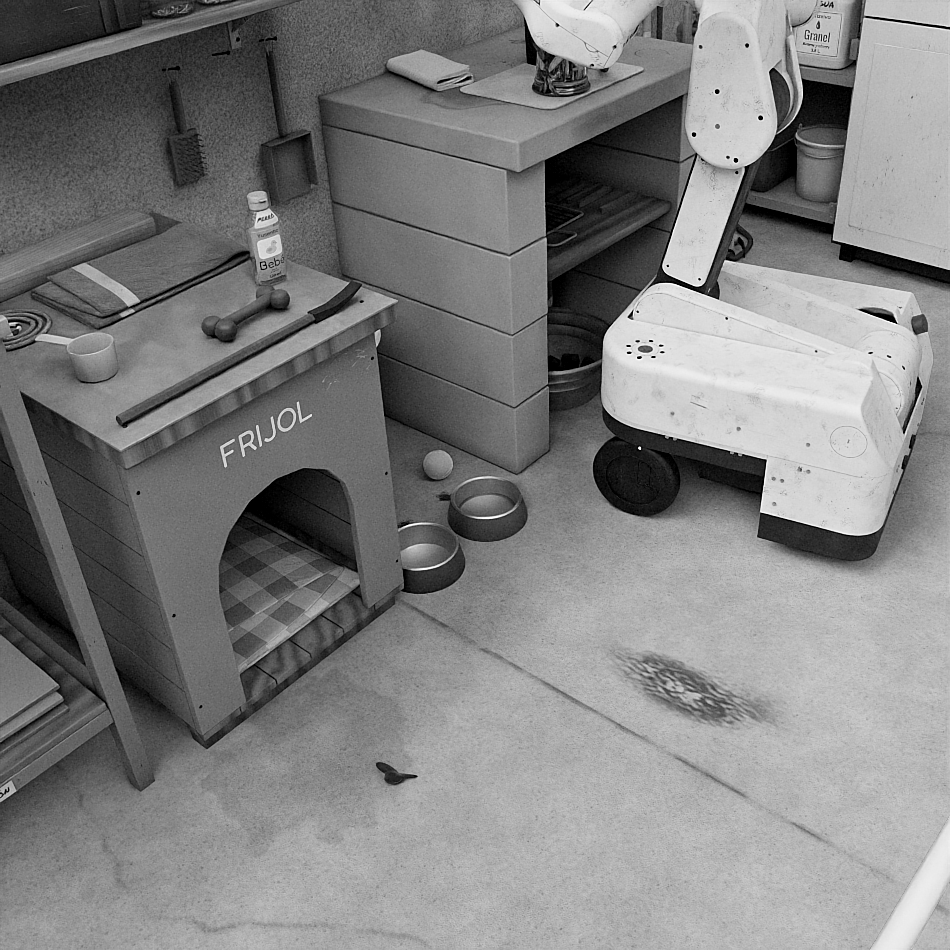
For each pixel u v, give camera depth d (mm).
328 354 1622
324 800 1726
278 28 2115
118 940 1540
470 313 2258
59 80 1813
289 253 2348
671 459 2179
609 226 2443
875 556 2137
